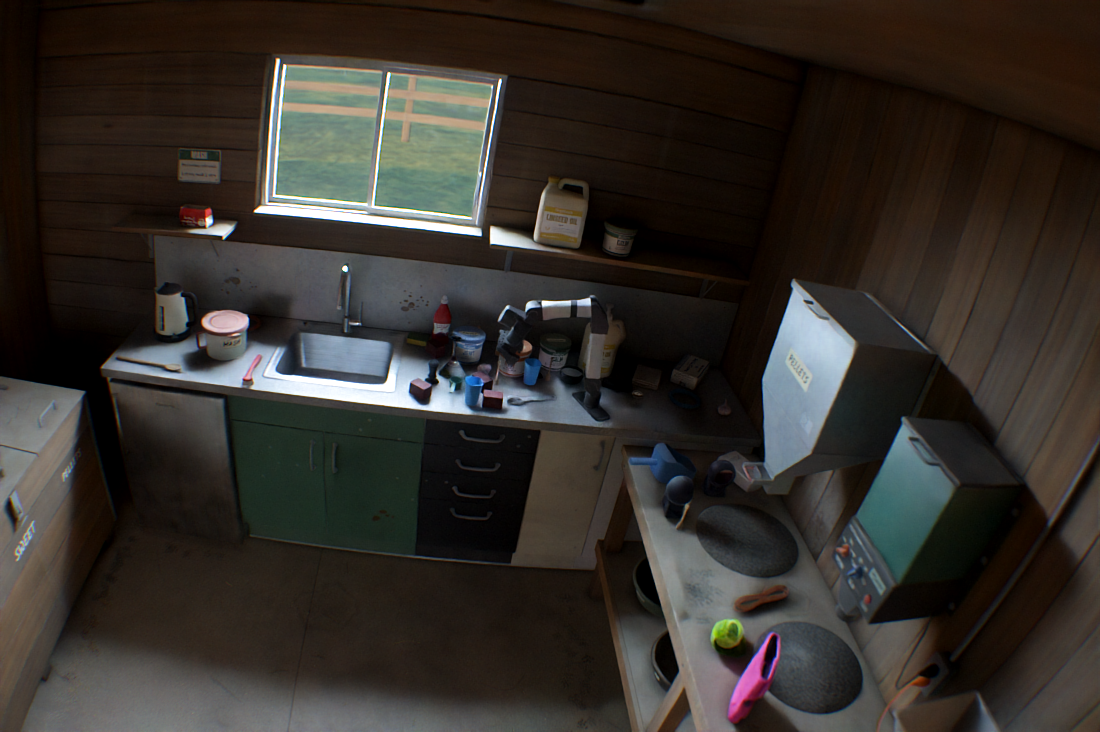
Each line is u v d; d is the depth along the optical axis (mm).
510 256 2777
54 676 1821
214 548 2708
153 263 2679
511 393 2696
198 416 2387
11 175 2148
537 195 2761
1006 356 1421
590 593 2961
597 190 2779
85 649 1994
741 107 2650
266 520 2720
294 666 2285
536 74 2511
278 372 2566
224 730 1929
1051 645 1093
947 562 1381
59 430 2020
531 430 2619
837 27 950
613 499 2840
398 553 2963
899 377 1716
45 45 2085
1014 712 1136
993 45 558
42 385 2162
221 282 2767
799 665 1735
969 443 1419
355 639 2486
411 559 2967
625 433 2625
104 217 2532
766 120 2686
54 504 1972
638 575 2647
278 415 2469
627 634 2407
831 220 2345
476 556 3015
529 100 2561
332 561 2840
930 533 1317
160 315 2458
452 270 2877
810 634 1854
